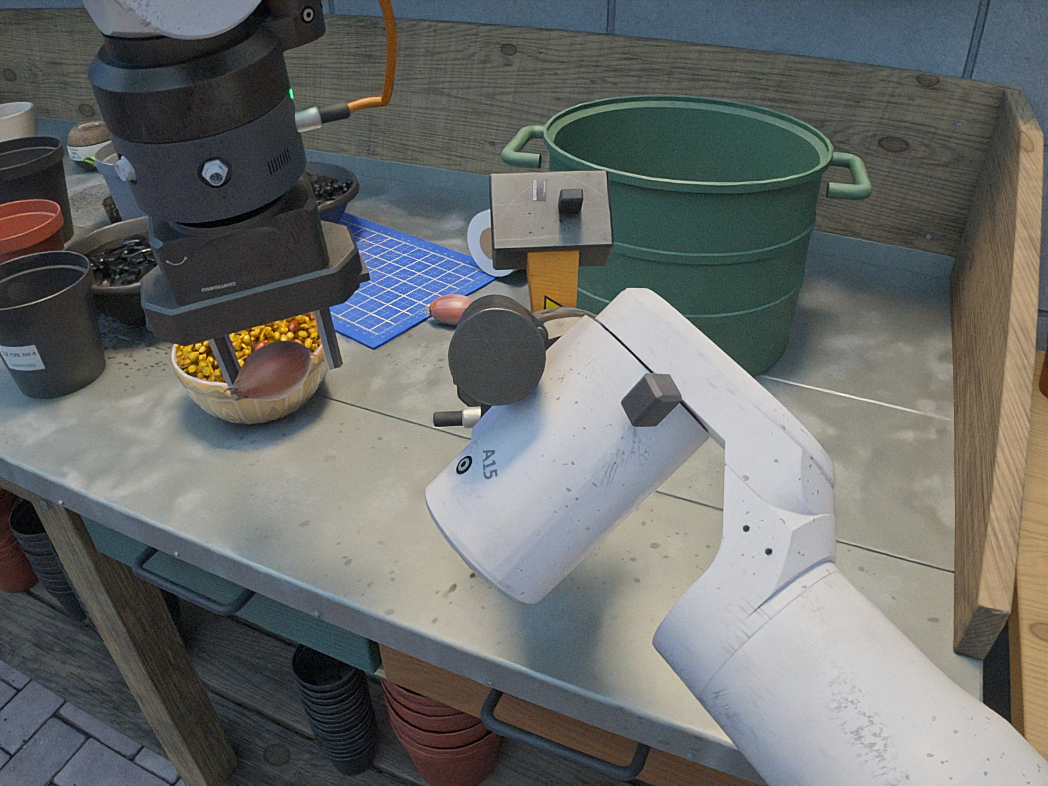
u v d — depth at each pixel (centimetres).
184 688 99.5
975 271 77.6
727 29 94.4
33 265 75.9
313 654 105.6
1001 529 49.9
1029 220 62.8
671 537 59.7
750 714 23.1
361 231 104.4
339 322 84.9
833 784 21.2
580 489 28.4
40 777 128.4
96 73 32.0
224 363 44.7
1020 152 67.0
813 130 75.4
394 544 59.0
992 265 69.3
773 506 24.5
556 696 50.0
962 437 65.6
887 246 96.3
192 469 65.6
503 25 102.4
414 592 55.2
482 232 91.5
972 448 60.7
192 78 31.3
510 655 51.0
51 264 76.5
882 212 94.7
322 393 74.8
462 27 103.5
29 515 128.7
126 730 118.4
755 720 23.0
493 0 104.0
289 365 45.7
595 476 28.3
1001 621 47.6
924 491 63.8
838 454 67.7
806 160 76.4
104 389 75.2
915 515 61.5
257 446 68.3
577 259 42.8
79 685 124.6
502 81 105.5
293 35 35.2
